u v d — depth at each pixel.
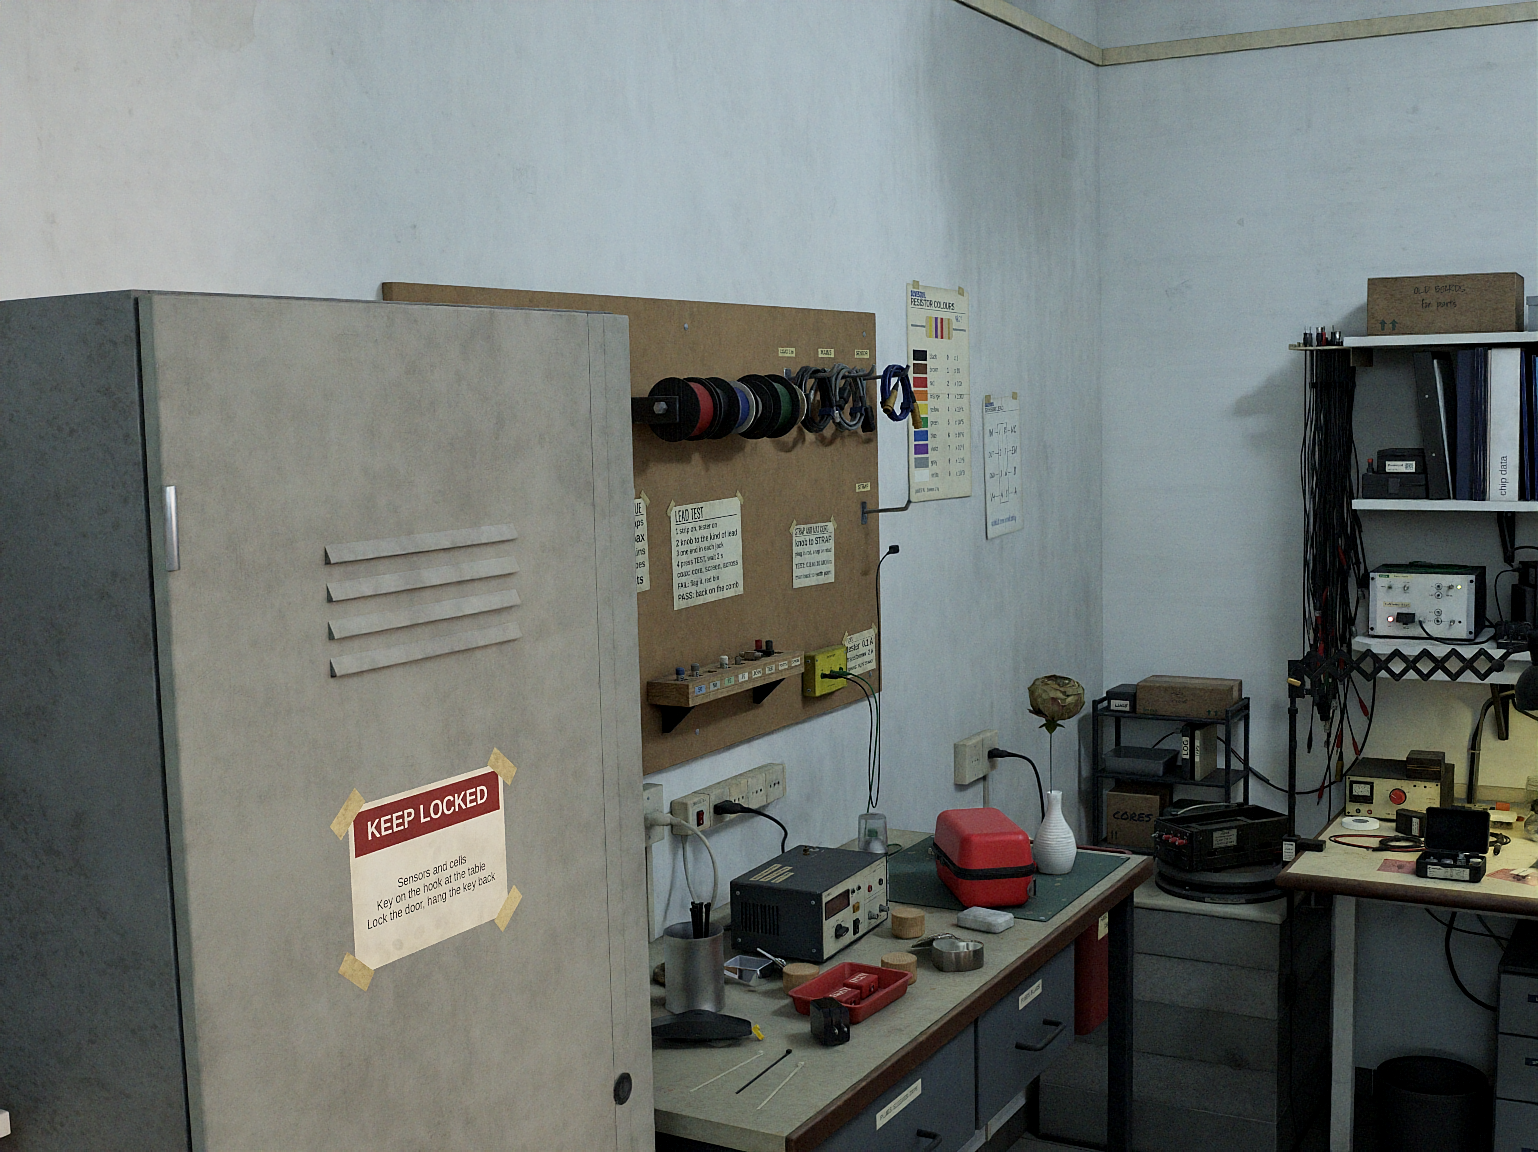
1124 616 4.371
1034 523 3.970
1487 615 3.938
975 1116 2.429
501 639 1.564
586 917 1.701
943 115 3.474
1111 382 4.326
